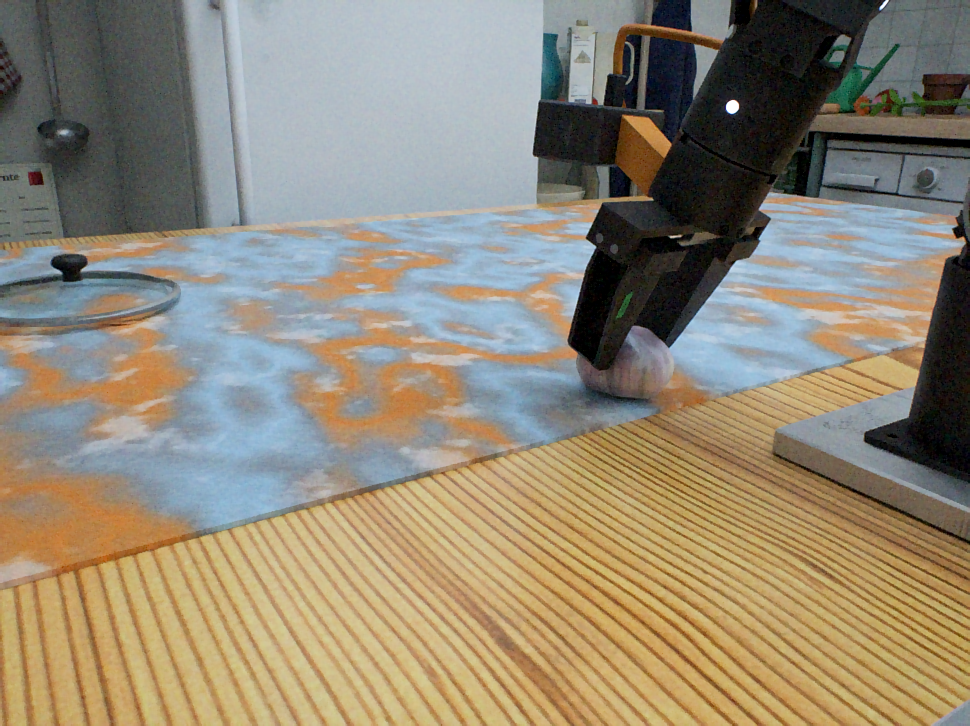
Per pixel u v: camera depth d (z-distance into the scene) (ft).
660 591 1.005
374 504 1.201
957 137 6.059
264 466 1.293
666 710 0.815
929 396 1.267
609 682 0.851
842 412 1.443
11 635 0.911
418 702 0.819
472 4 4.230
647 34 1.519
